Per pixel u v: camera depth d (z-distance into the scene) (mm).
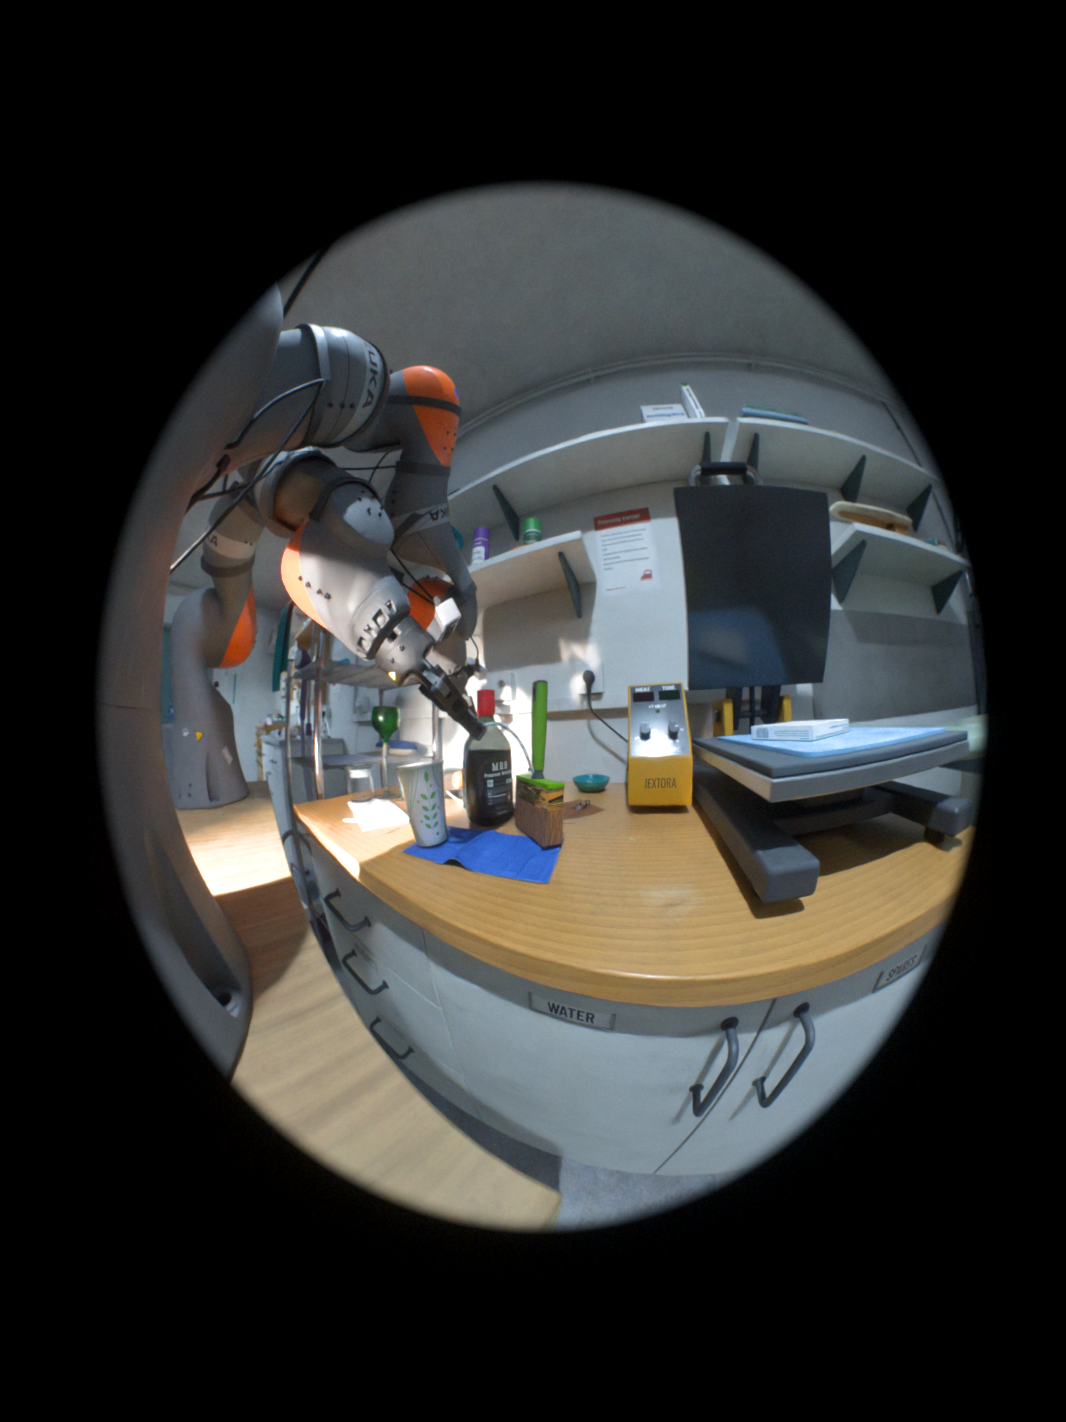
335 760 724
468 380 838
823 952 75
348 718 1422
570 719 830
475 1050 224
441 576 1102
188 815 162
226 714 306
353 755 896
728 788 372
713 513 364
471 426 1054
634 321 515
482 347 672
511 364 781
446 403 269
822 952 75
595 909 215
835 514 367
